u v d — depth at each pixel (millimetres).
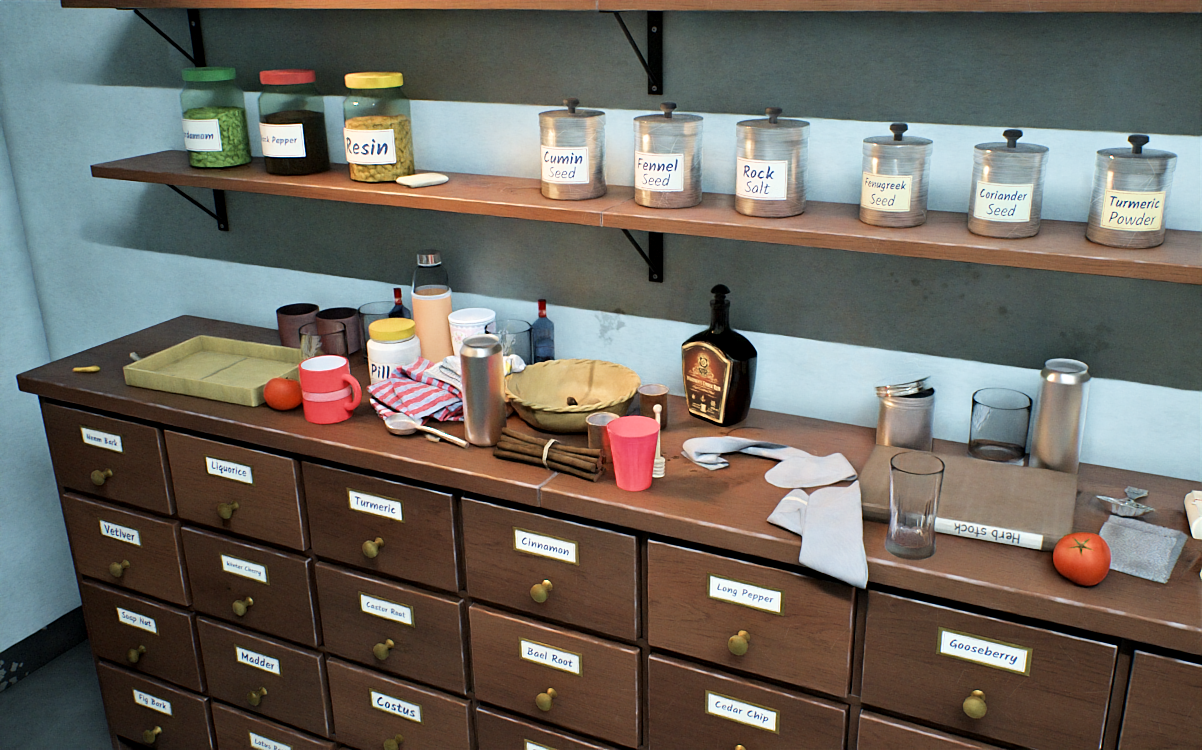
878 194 1503
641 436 1524
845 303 1726
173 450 1942
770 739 1557
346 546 1821
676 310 1863
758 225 1539
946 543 1414
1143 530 1430
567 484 1590
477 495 1722
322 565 1867
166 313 2434
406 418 1797
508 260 1984
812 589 1447
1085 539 1307
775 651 1505
